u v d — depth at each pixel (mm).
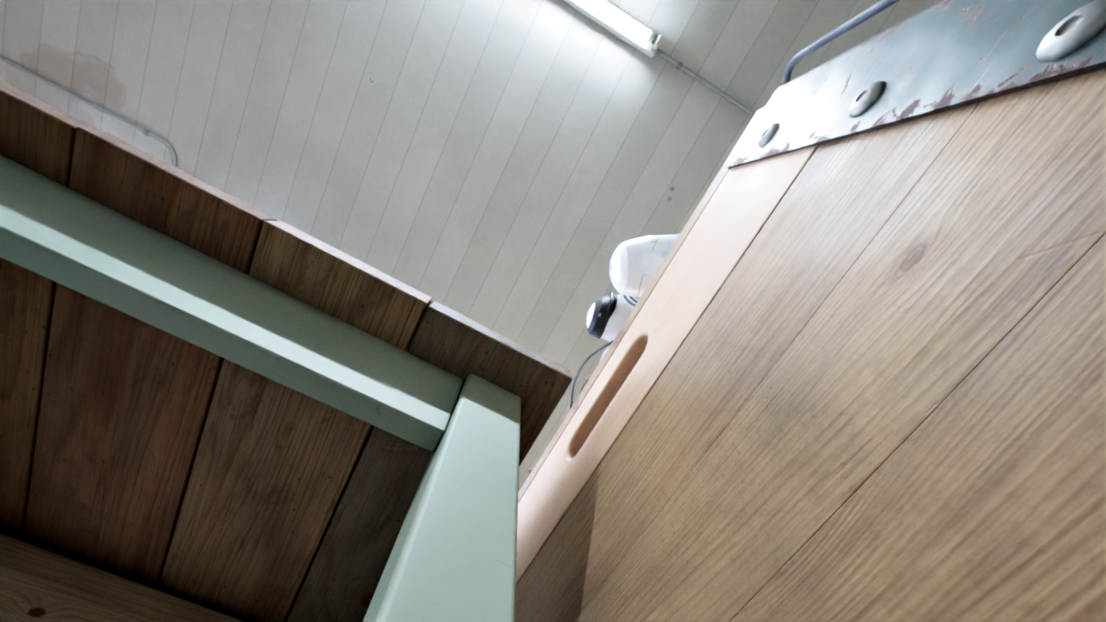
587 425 445
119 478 441
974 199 158
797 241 246
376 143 1684
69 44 1588
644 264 716
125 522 461
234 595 496
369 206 1766
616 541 277
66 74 1622
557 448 479
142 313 269
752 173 340
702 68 1577
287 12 1541
